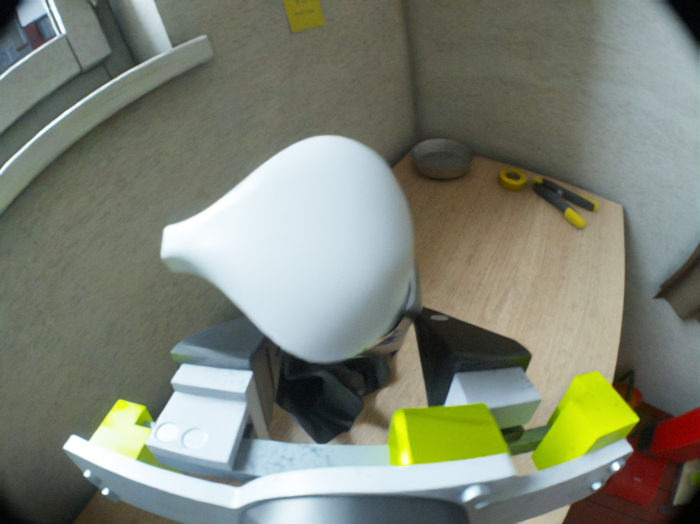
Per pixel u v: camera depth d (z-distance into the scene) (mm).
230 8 251
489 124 596
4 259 161
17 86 155
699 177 283
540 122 506
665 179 356
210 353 75
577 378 66
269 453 58
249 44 298
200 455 52
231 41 278
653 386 671
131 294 308
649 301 545
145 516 266
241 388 68
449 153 662
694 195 312
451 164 629
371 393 358
